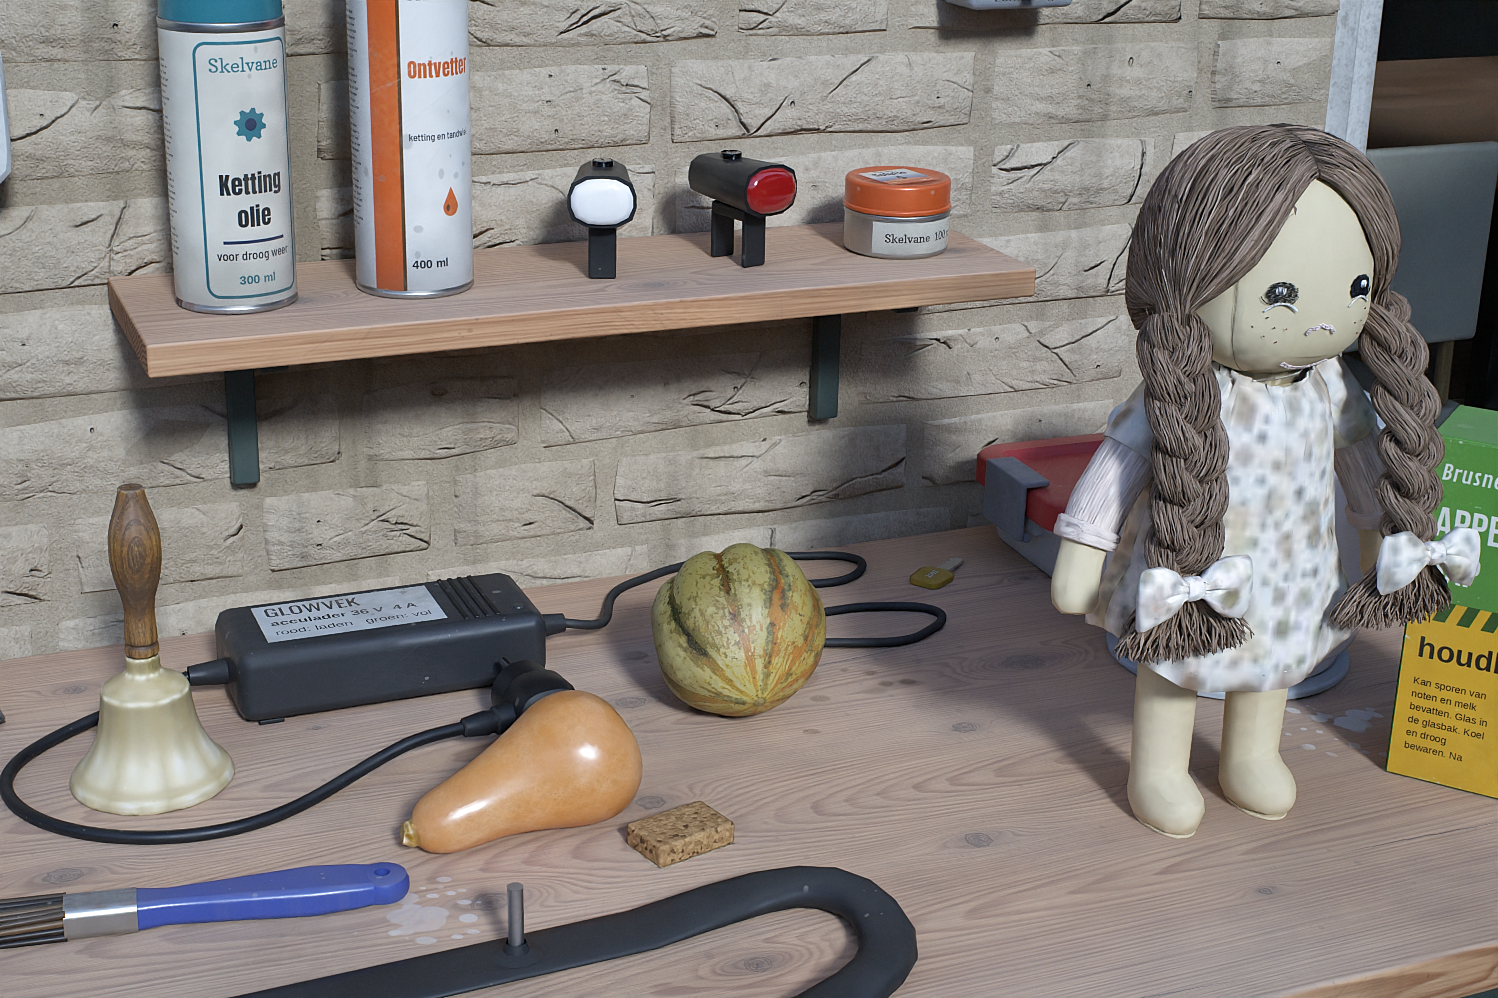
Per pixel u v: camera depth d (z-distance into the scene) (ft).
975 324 4.818
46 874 3.355
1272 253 3.199
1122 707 4.009
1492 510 3.554
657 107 4.356
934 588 4.522
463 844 3.407
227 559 4.298
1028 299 4.839
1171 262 3.243
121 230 4.009
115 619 4.245
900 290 4.136
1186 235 3.220
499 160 4.261
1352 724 3.957
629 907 3.305
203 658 4.120
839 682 4.084
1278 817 3.610
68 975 3.093
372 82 3.788
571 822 3.463
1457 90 12.866
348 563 4.412
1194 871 3.446
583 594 4.458
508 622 3.976
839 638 4.213
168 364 3.627
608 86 4.294
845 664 4.162
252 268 3.772
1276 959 3.206
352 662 3.869
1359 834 3.571
